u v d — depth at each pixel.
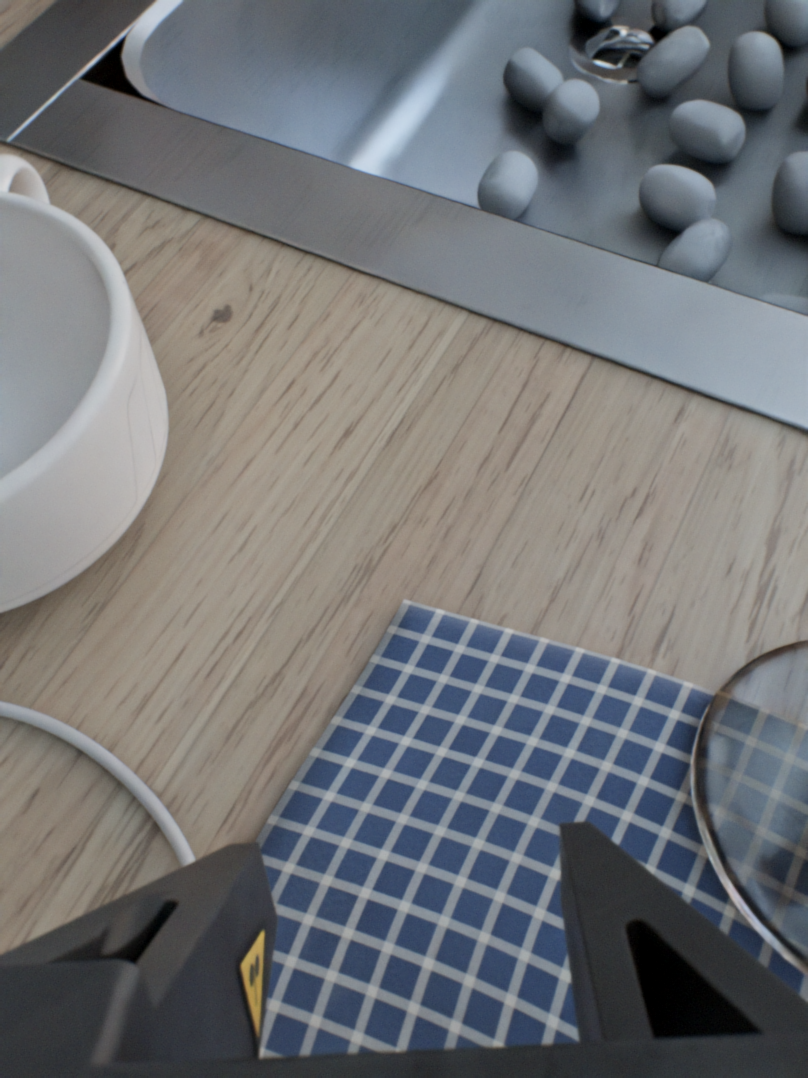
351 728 0.210
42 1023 0.070
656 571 0.229
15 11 0.369
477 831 0.198
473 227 0.291
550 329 0.268
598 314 0.270
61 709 0.219
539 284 0.277
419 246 0.288
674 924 0.101
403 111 0.575
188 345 0.275
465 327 0.273
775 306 0.268
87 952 0.093
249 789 0.207
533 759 0.205
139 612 0.231
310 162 0.310
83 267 0.227
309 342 0.273
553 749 0.206
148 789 0.206
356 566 0.234
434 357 0.268
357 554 0.236
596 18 0.613
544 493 0.242
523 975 0.183
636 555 0.232
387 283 0.283
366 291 0.282
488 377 0.263
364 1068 0.064
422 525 0.239
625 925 0.102
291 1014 0.182
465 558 0.234
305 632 0.226
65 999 0.072
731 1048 0.063
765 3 0.602
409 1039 0.179
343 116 0.527
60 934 0.095
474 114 0.585
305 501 0.245
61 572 0.211
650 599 0.226
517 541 0.236
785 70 0.591
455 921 0.189
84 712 0.218
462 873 0.193
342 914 0.191
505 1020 0.179
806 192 0.489
